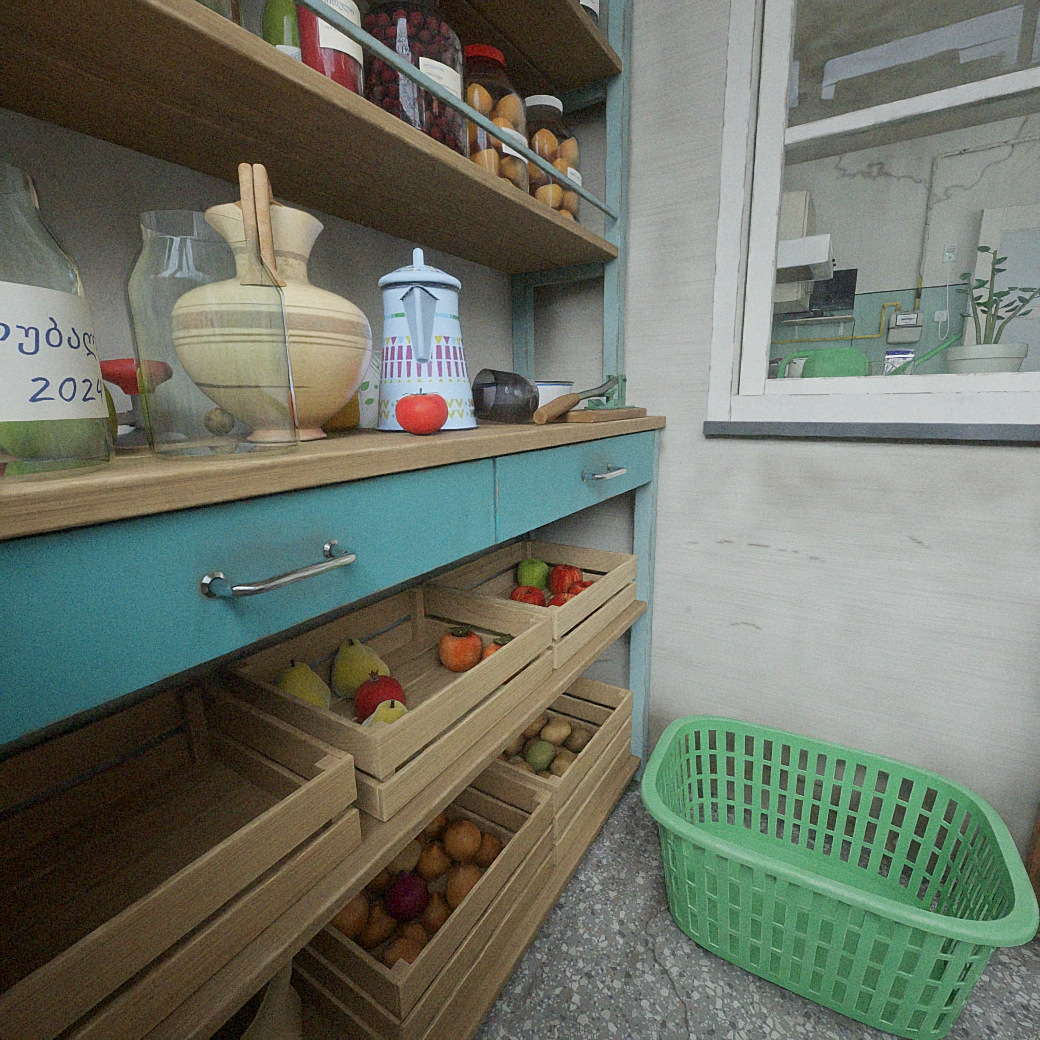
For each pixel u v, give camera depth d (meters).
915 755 0.999
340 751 0.521
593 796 1.079
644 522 1.140
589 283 1.158
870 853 1.063
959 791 0.886
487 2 0.807
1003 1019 0.775
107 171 0.562
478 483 0.599
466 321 1.084
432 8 0.727
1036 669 0.879
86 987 0.339
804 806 1.040
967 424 0.844
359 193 0.709
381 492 0.477
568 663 0.903
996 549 0.877
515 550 1.263
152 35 0.396
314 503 0.419
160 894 0.373
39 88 0.459
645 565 1.157
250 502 0.374
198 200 0.640
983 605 0.901
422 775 0.607
